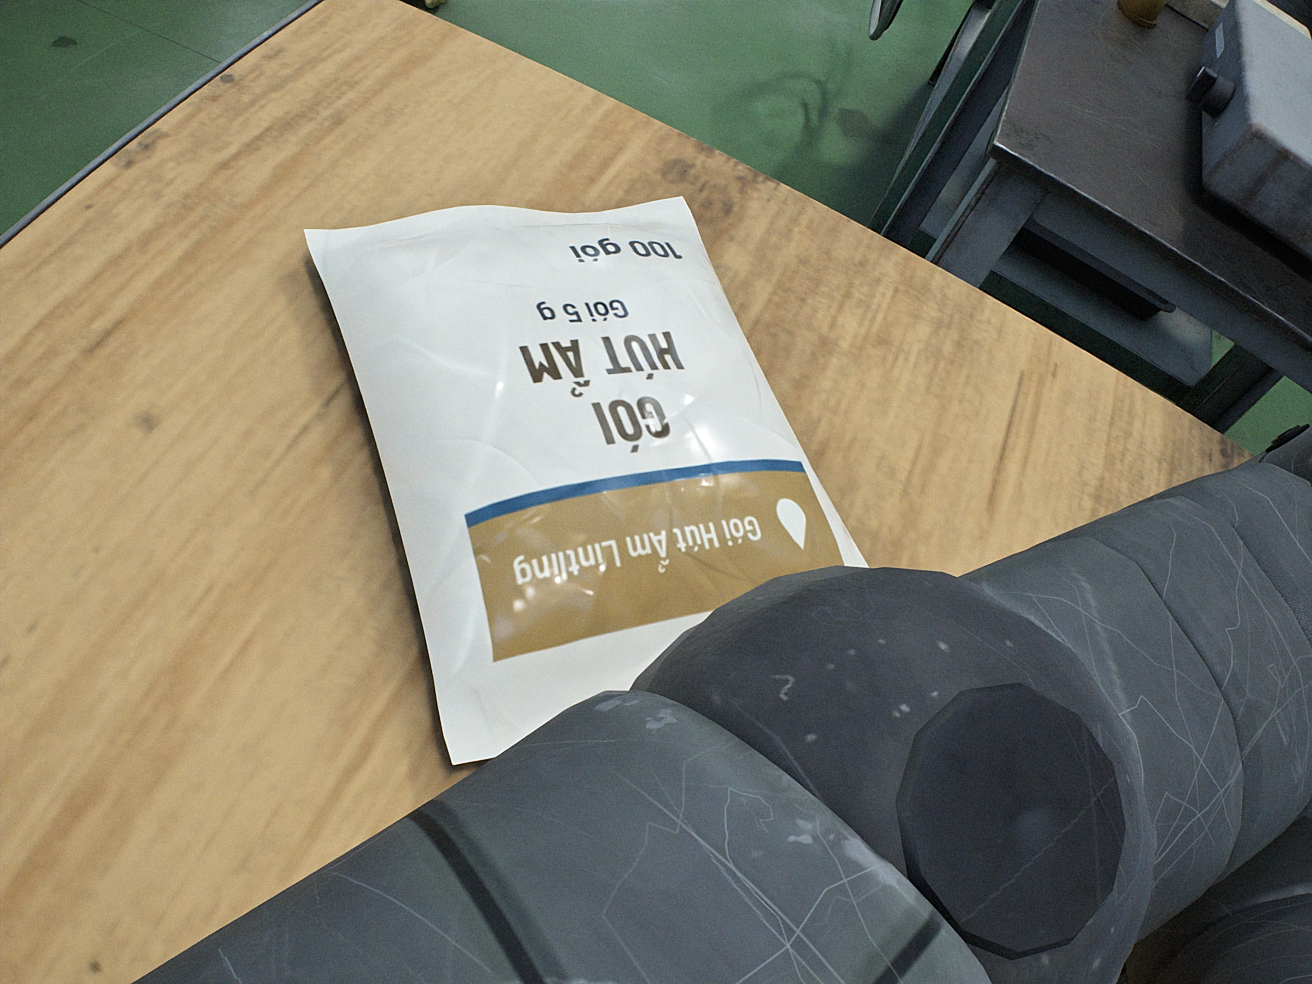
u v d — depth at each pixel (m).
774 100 1.996
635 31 2.003
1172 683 0.051
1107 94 0.787
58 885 0.240
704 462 0.316
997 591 0.054
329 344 0.351
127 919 0.241
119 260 0.346
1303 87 0.743
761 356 0.401
